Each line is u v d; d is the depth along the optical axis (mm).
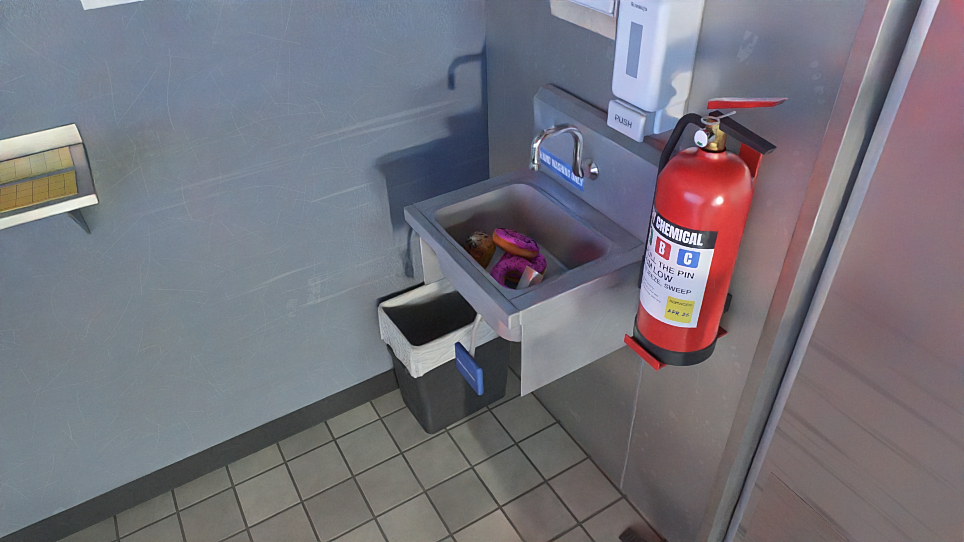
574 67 1374
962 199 841
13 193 1134
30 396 1513
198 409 1782
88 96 1259
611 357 1640
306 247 1692
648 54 1044
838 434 1148
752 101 888
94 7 1103
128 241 1444
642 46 1050
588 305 1243
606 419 1772
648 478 1684
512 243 1354
